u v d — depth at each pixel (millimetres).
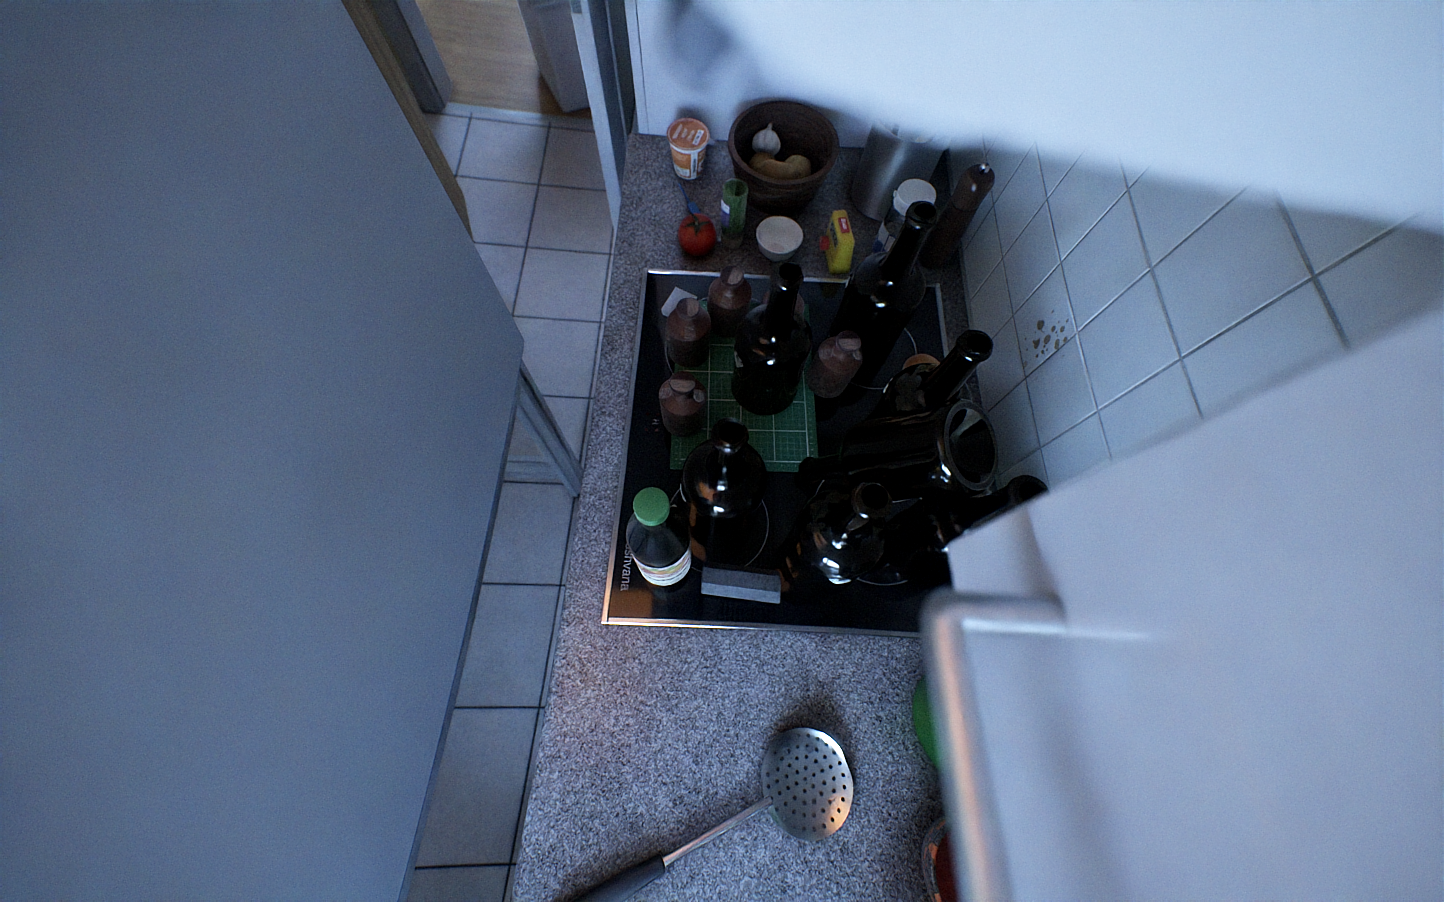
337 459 514
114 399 342
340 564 526
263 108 441
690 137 971
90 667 340
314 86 491
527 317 1912
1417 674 90
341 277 516
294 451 465
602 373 854
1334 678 99
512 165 2180
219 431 402
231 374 409
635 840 623
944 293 946
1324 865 102
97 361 334
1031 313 761
